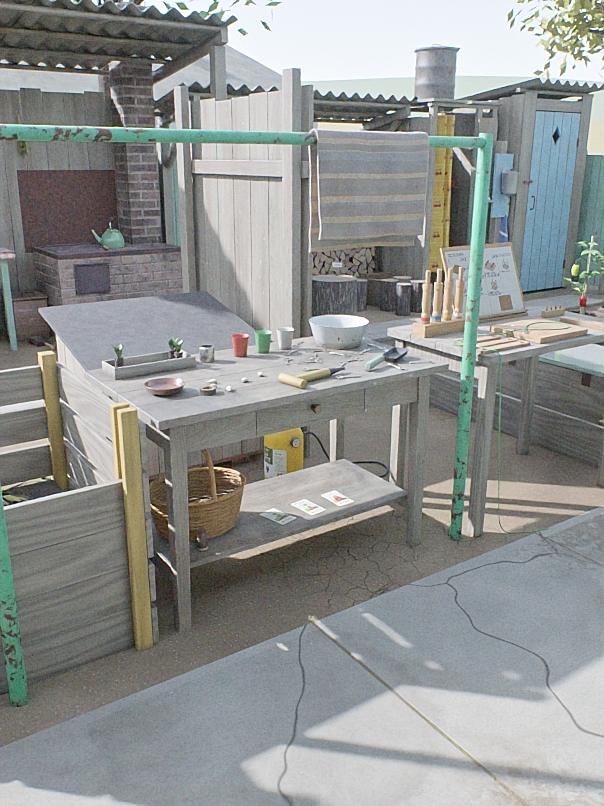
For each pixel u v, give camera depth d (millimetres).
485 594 2611
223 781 1821
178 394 2348
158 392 2302
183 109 4037
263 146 3570
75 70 6198
